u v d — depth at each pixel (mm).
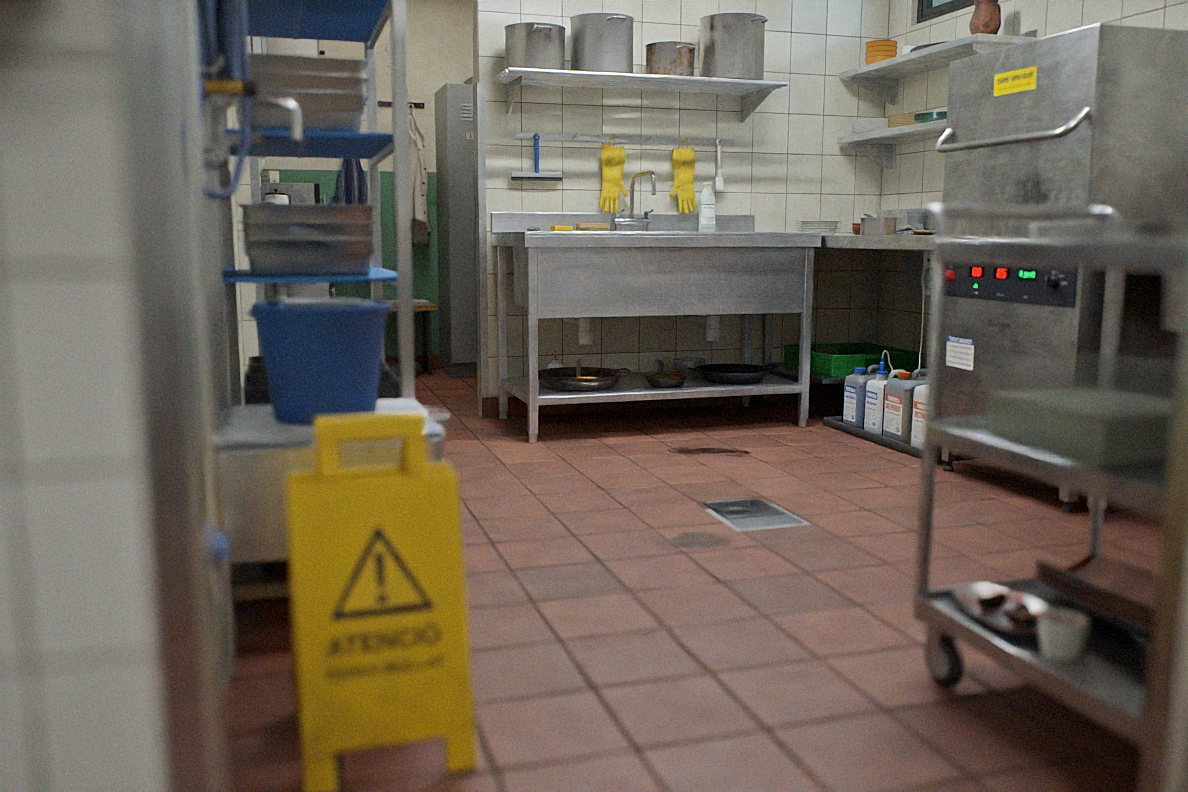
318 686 1620
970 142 3453
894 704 1928
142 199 751
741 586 2579
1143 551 2871
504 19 4719
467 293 6261
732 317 5285
